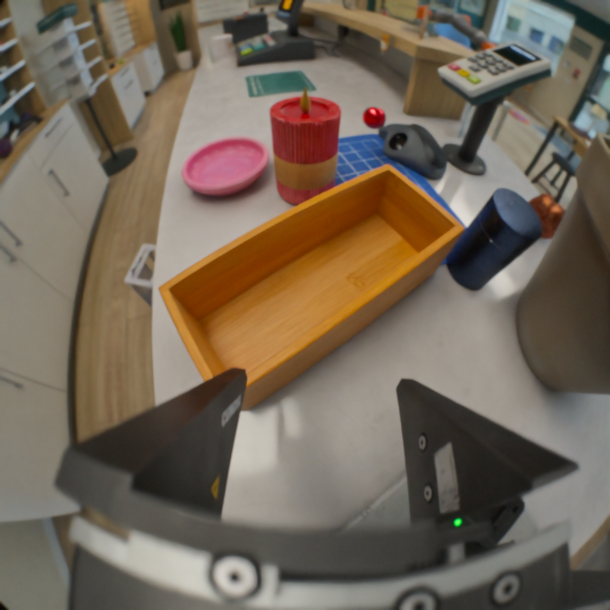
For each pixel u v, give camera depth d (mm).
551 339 188
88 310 1250
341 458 208
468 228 243
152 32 2154
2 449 431
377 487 196
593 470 172
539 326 206
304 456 208
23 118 726
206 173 347
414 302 272
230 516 182
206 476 73
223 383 102
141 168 1798
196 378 235
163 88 2723
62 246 1082
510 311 269
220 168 351
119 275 1351
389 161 372
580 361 153
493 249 215
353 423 221
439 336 256
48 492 568
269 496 192
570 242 151
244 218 318
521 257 305
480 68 230
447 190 353
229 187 308
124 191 1679
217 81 554
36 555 410
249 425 219
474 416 76
